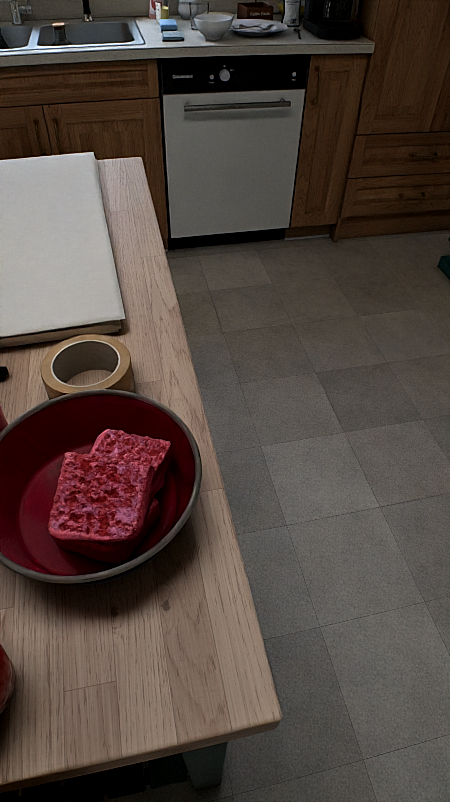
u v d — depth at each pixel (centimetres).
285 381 191.4
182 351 66.5
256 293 229.8
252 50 186.2
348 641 127.6
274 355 201.3
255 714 38.2
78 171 97.8
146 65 185.7
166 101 195.7
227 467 164.0
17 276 72.8
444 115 221.9
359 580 138.8
